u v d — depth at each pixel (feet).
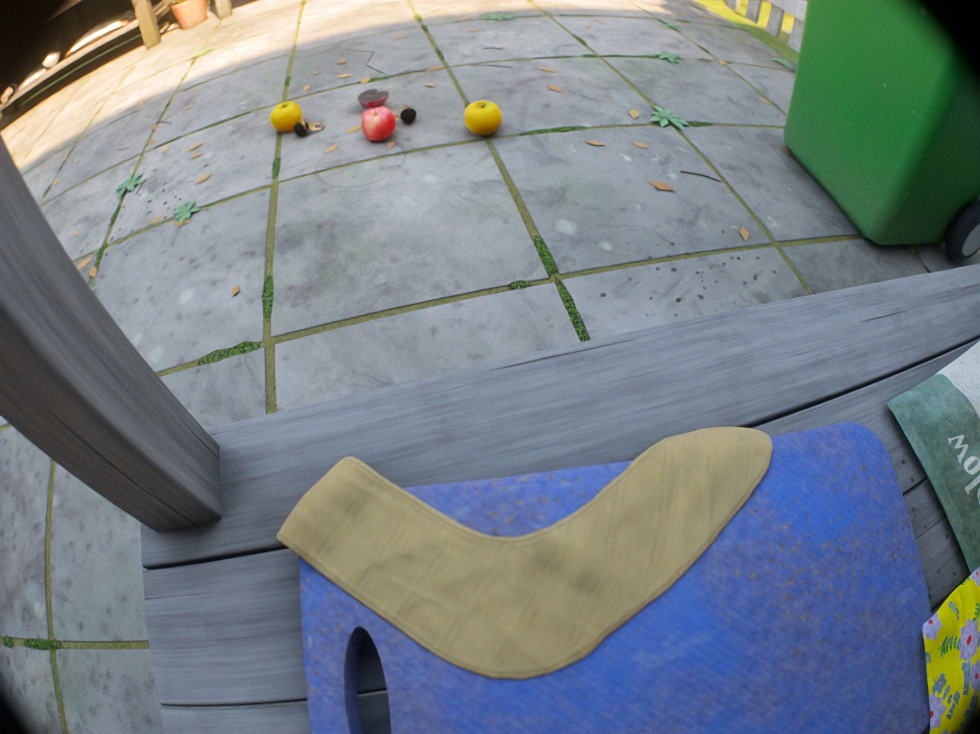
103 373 0.659
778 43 4.884
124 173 3.320
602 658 0.806
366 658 0.888
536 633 0.826
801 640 0.790
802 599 0.833
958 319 1.333
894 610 0.791
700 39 4.520
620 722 0.742
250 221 2.797
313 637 0.822
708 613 0.837
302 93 3.697
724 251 2.632
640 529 0.918
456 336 2.319
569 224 2.702
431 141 3.154
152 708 1.431
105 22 5.099
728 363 1.223
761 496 0.949
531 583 0.871
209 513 0.982
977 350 1.125
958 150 1.858
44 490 1.888
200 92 4.023
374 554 0.899
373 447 1.117
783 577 0.860
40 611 1.561
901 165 2.111
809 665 0.761
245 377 2.224
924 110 1.727
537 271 2.517
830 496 0.940
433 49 4.063
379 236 2.668
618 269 2.541
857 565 0.855
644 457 0.996
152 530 1.000
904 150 2.032
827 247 2.694
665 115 3.385
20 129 4.960
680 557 0.888
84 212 3.089
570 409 1.162
